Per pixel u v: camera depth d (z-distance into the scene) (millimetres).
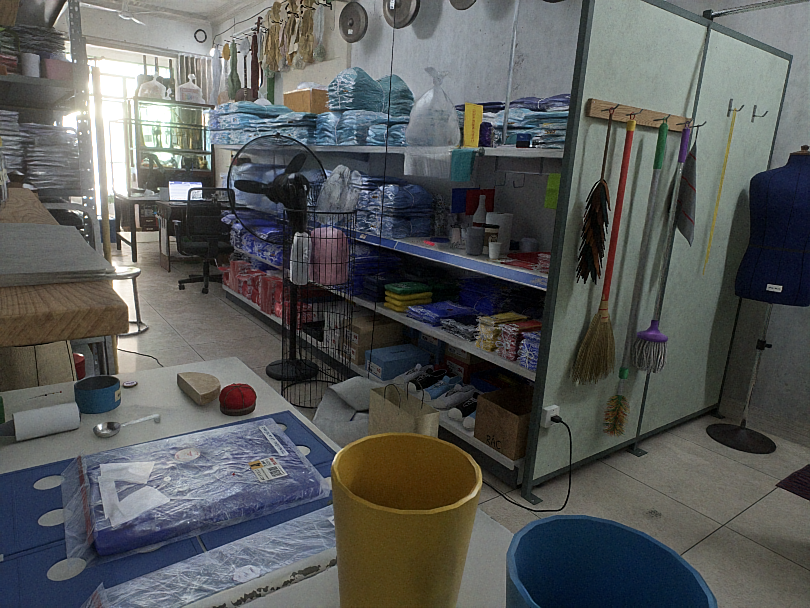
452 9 4689
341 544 251
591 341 2162
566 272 2065
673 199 2269
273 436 998
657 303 2364
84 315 306
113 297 331
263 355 3697
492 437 2343
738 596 1782
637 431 2669
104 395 1120
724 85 2430
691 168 2303
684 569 206
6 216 664
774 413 2960
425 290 3113
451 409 2616
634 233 2274
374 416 2335
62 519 798
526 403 2565
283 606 287
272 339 4037
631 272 2326
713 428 2973
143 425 1086
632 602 225
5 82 2539
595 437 2454
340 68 6135
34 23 3272
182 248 5224
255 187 3250
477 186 3356
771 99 2720
